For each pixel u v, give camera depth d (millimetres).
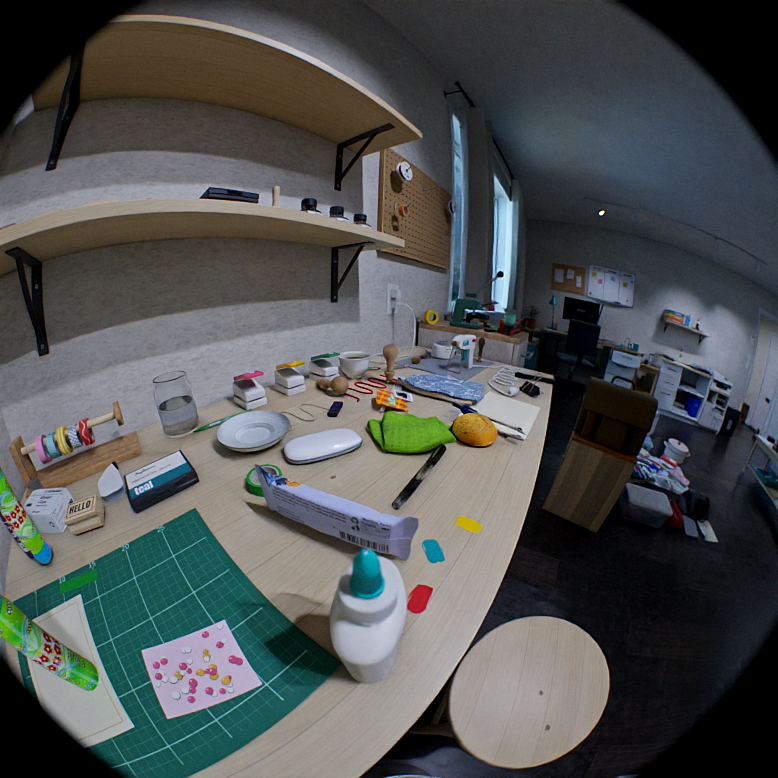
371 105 344
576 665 195
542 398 580
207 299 436
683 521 689
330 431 374
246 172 387
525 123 986
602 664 171
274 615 140
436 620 146
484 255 1219
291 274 579
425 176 845
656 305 2175
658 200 1046
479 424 381
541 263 3165
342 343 788
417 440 360
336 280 694
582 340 2374
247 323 527
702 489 873
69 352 227
